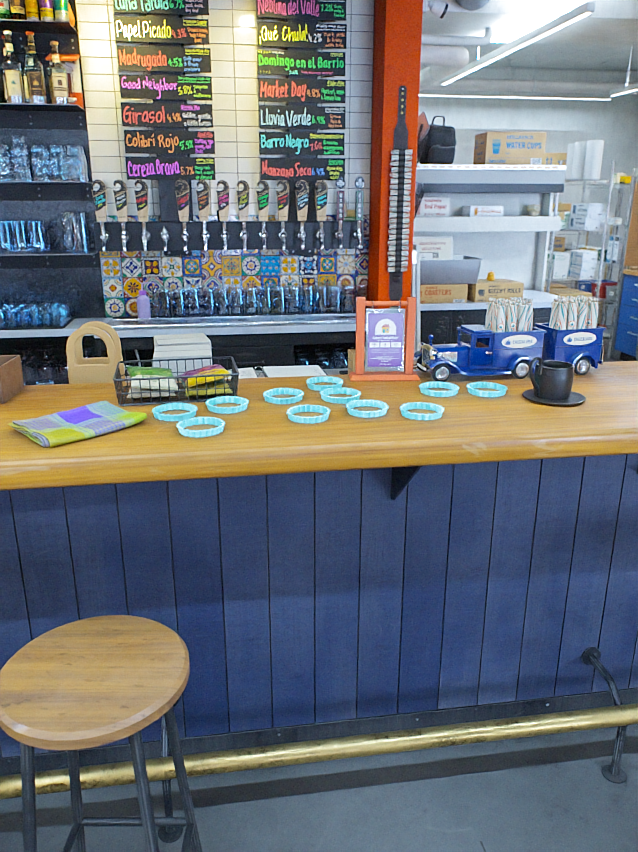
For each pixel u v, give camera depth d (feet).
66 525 5.412
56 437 4.460
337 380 6.000
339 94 11.724
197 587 5.754
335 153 12.007
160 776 5.451
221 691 6.110
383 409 5.099
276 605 5.922
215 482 5.488
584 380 6.129
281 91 11.572
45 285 12.316
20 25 10.620
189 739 6.213
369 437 4.653
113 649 4.084
